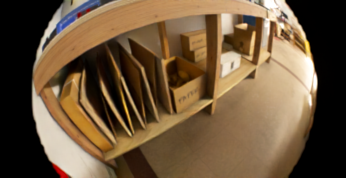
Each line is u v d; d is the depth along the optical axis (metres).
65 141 0.348
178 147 0.859
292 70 1.378
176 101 0.777
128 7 0.282
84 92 0.523
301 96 0.928
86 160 0.456
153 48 1.265
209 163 0.732
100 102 0.844
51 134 0.240
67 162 0.257
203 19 1.388
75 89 0.466
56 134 0.289
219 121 0.979
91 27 0.251
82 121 0.466
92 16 0.230
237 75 1.087
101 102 0.883
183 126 0.991
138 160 0.797
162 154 0.827
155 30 1.164
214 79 0.802
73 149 0.387
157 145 0.886
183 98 0.802
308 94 0.881
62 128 0.377
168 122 0.807
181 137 0.919
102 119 0.671
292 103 0.914
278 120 0.837
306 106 0.769
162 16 0.357
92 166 0.477
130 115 0.879
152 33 1.165
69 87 0.421
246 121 0.927
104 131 0.597
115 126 0.813
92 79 0.868
